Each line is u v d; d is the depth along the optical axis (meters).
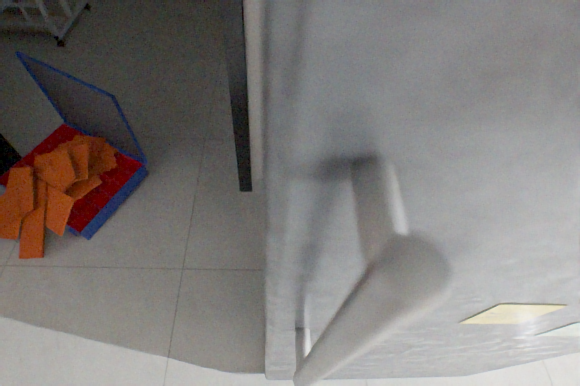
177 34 1.902
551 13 0.084
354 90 0.104
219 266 1.164
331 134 0.121
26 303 1.045
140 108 1.555
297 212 0.166
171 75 1.700
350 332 0.132
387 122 0.116
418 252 0.096
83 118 1.263
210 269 1.156
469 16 0.085
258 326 1.065
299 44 0.092
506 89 0.105
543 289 0.281
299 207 0.162
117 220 1.230
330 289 0.267
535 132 0.121
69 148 1.163
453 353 0.575
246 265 1.174
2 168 1.235
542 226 0.184
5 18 1.758
